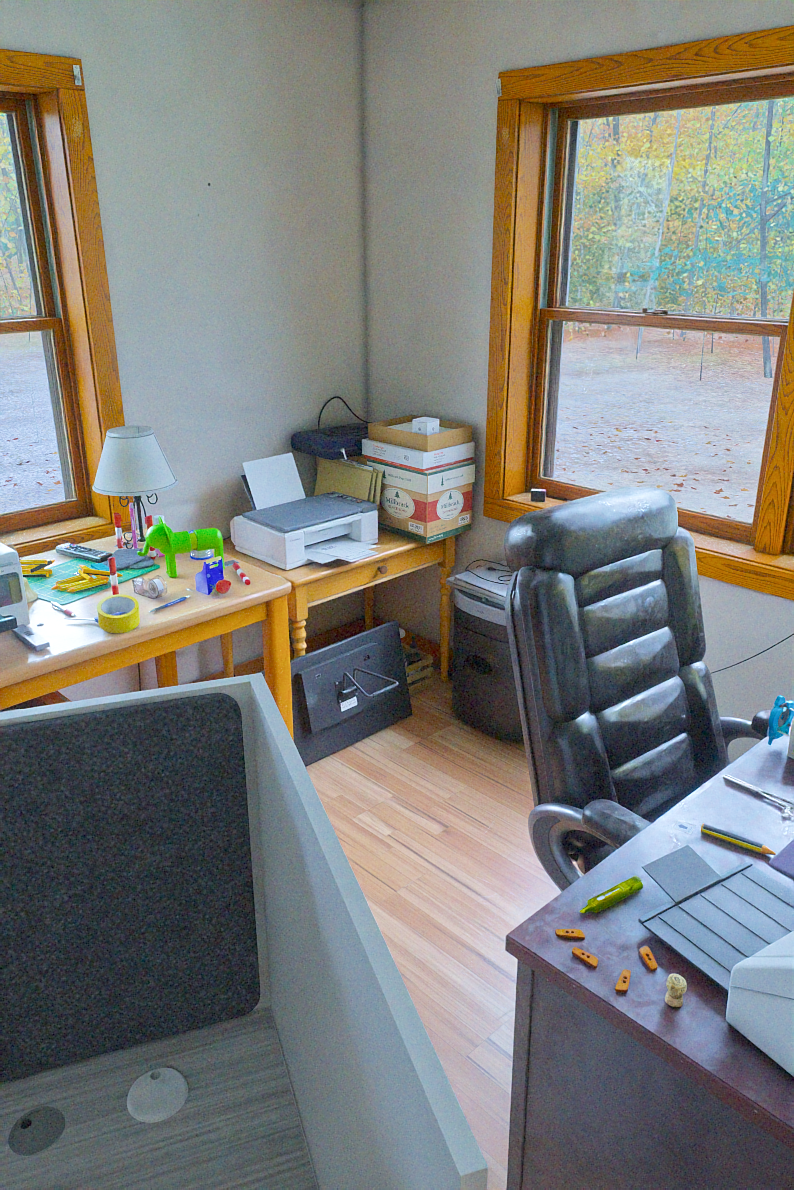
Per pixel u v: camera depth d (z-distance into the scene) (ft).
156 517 9.605
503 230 9.900
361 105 10.969
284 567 9.958
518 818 9.304
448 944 7.700
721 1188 3.817
